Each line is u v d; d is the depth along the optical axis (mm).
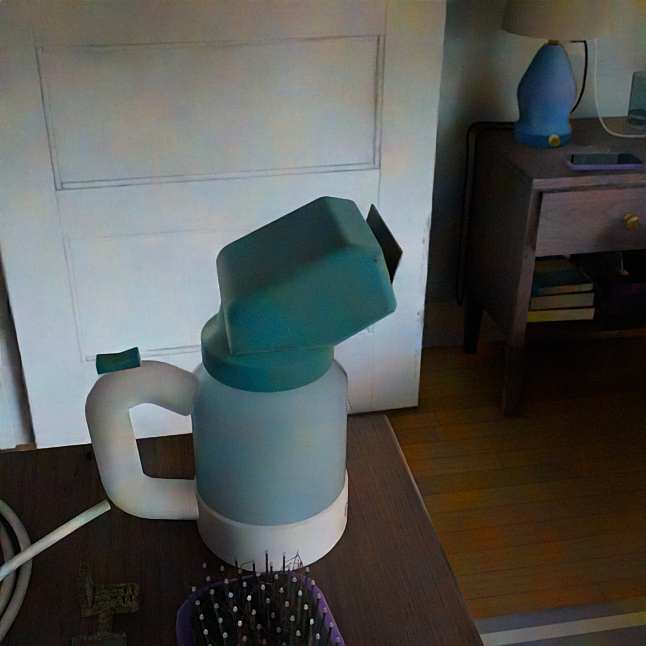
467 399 2151
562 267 2109
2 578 476
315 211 463
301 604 458
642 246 1911
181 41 1597
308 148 1756
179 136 1690
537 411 2109
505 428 2049
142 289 1823
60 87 1602
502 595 1606
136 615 472
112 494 494
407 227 1872
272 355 444
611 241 1868
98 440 475
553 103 1862
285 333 433
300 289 423
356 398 2054
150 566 503
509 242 1937
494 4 1972
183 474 574
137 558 508
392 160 1793
